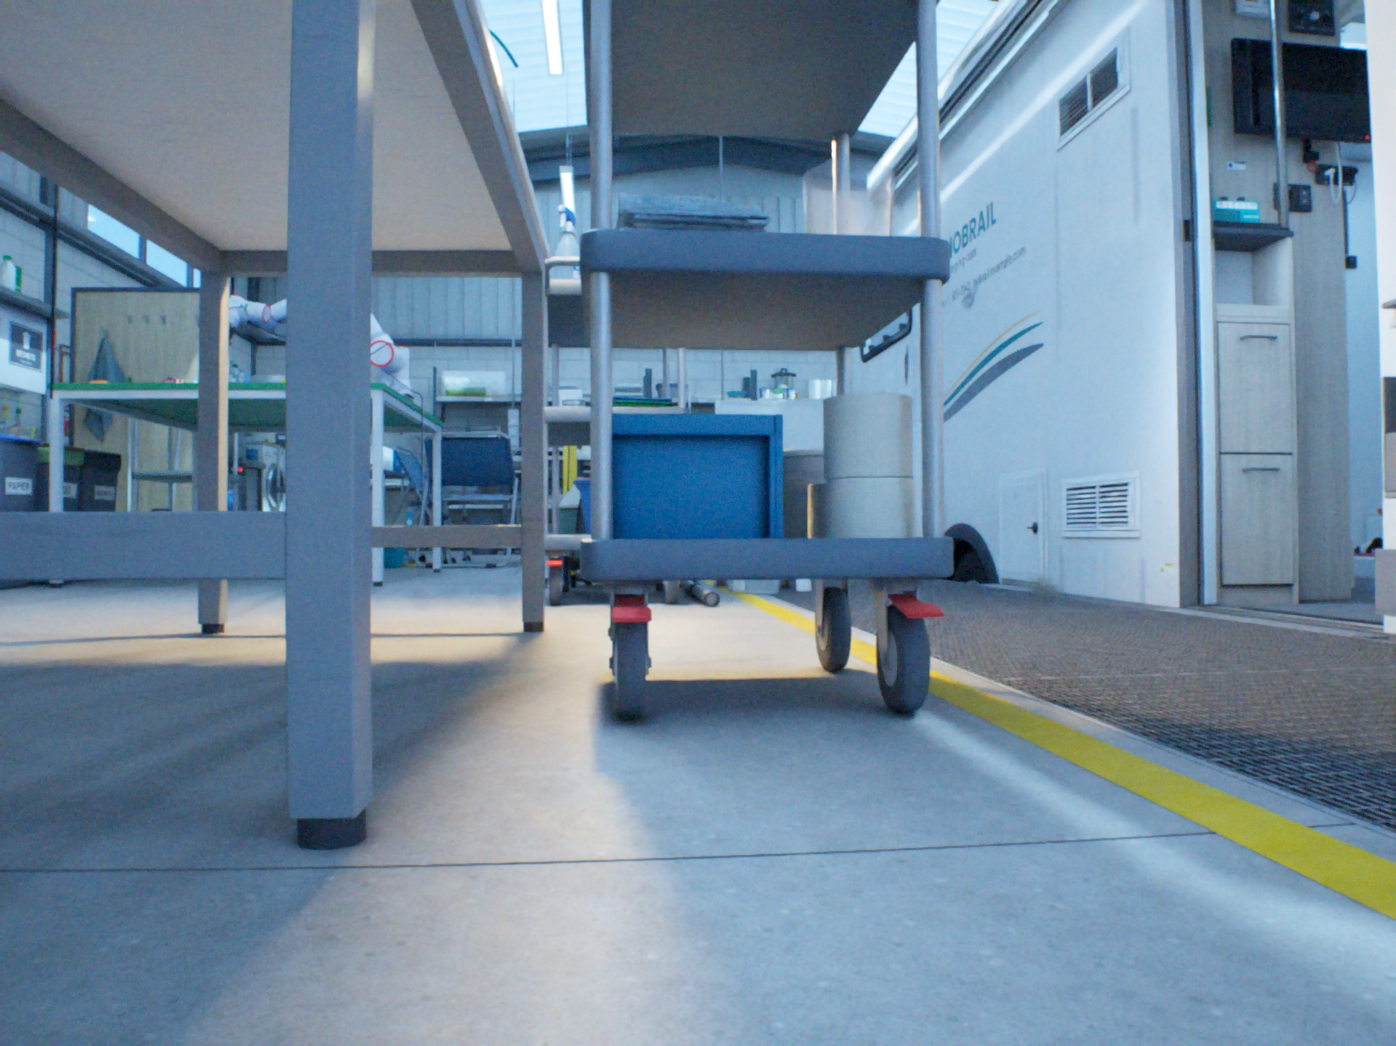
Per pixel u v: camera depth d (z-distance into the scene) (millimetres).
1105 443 2993
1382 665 1452
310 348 642
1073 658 1590
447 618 2391
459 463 5916
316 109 643
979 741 967
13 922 507
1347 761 859
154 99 1302
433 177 1626
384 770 858
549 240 11794
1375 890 543
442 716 1114
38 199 6908
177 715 1110
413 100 1330
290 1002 427
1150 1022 404
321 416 642
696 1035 401
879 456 1139
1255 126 2678
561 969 464
